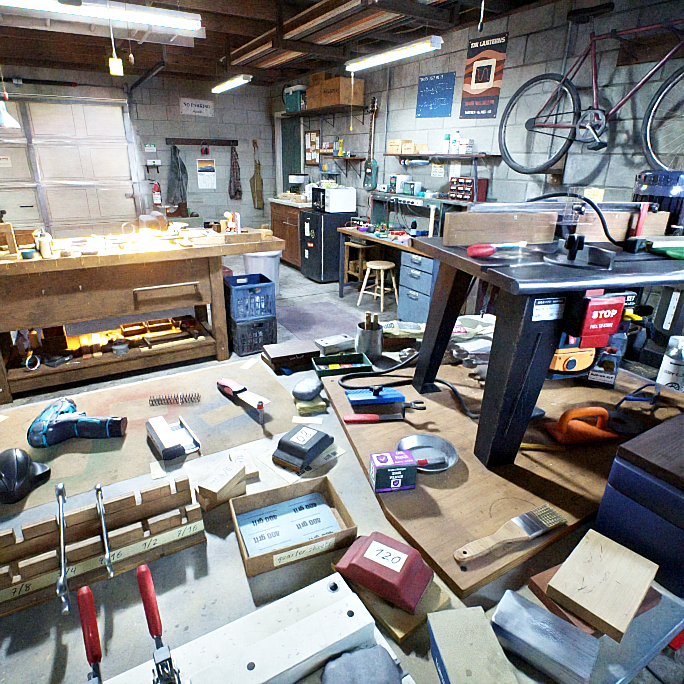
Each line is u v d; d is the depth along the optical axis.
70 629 0.537
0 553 0.603
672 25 2.251
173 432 0.924
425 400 1.036
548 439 0.897
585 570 0.585
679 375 1.249
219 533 0.683
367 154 5.193
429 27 4.243
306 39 3.332
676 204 1.304
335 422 0.978
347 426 0.930
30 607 0.561
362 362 1.257
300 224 5.629
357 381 1.118
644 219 0.971
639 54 2.644
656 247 0.888
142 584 0.443
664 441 0.650
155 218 4.941
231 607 0.570
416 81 4.309
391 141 4.508
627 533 0.637
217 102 6.767
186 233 3.512
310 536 0.670
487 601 0.584
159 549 0.641
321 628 0.497
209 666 0.456
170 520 0.639
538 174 3.386
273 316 3.529
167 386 1.114
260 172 7.331
